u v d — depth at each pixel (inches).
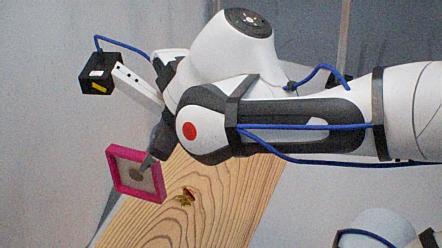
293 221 56.73
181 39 65.87
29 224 47.89
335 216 56.91
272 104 30.32
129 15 53.72
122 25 53.17
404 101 27.90
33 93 43.78
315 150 29.60
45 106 45.27
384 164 30.37
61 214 51.29
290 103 29.83
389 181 59.35
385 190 58.65
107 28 51.75
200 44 35.89
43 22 42.49
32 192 47.43
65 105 47.46
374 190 58.71
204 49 35.62
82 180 52.39
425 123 27.29
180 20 64.45
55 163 48.35
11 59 40.97
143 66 59.42
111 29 52.25
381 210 37.66
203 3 67.97
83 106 50.31
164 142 39.84
